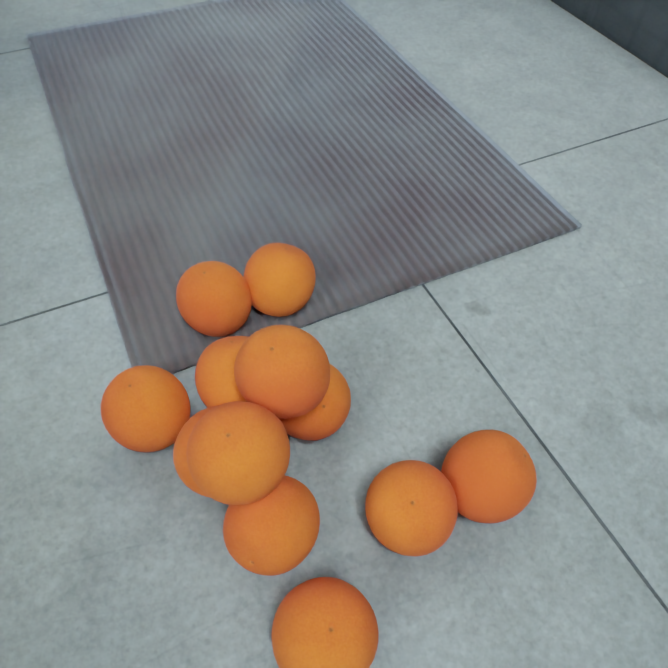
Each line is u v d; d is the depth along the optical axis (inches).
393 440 21.39
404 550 17.29
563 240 27.98
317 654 14.63
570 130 33.53
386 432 21.58
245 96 34.62
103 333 24.10
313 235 27.53
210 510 19.68
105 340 23.88
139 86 35.06
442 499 17.20
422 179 30.21
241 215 28.28
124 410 18.80
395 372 23.20
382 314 24.99
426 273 26.18
